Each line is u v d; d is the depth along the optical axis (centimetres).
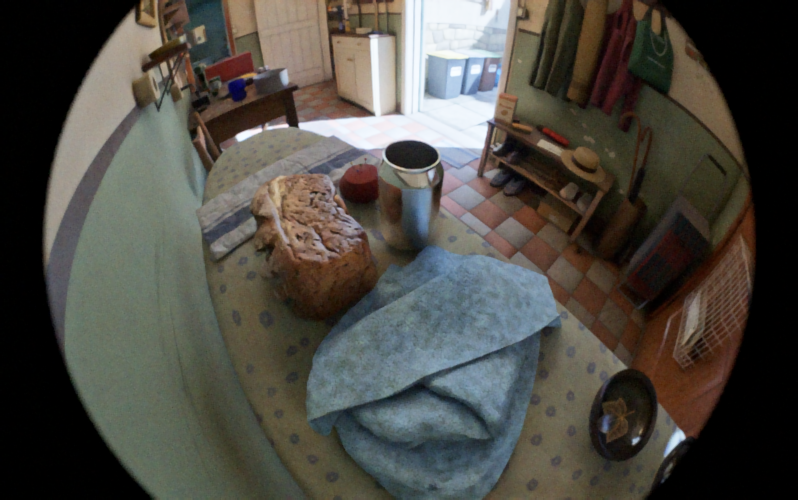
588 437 16.3
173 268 27.5
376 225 33.9
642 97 83.1
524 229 153.3
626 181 117.0
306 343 23.9
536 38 114.0
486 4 250.8
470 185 179.7
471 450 16.7
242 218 34.6
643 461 12.0
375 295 23.9
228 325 24.8
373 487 15.4
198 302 31.1
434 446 17.0
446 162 196.8
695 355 43.9
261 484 15.1
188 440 11.4
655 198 103.5
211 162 62.3
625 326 107.4
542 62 111.3
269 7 222.8
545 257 139.4
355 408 17.1
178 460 8.6
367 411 16.8
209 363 24.0
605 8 63.2
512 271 28.9
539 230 153.2
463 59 258.7
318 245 22.0
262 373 21.7
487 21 277.0
